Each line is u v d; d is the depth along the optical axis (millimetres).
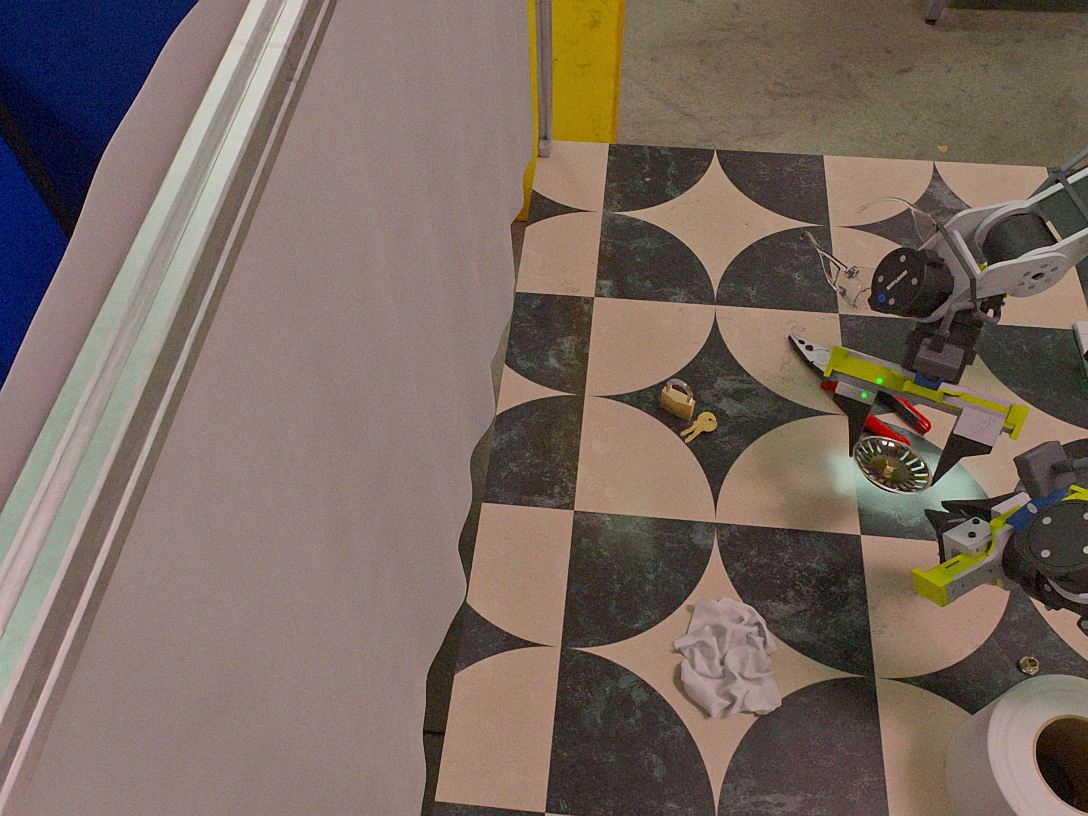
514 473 1037
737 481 1027
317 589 491
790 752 863
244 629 381
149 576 295
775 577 962
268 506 410
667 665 911
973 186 1286
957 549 778
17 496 202
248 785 415
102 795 294
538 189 1295
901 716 881
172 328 231
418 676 850
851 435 917
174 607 314
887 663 910
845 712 883
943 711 883
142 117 282
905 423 1067
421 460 689
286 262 409
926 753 862
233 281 359
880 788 845
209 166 269
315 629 484
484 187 921
